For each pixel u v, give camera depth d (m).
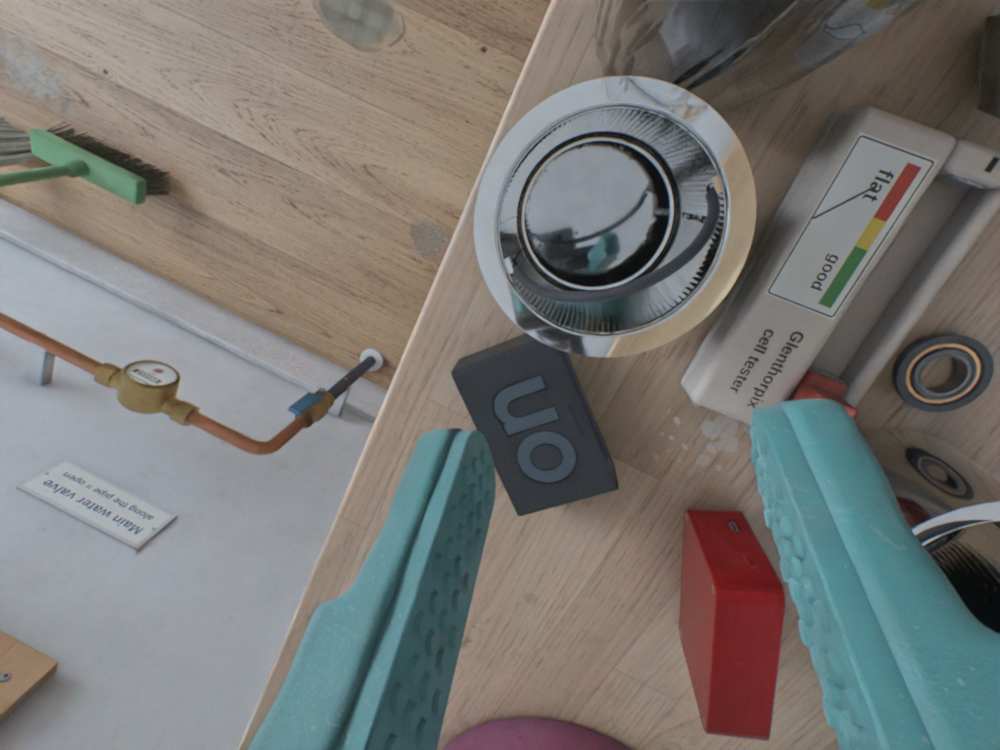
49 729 0.464
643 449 0.254
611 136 0.212
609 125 0.190
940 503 0.179
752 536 0.229
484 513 0.088
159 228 1.225
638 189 0.217
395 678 0.057
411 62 1.009
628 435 0.253
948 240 0.189
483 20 0.963
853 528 0.054
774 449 0.066
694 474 0.253
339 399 1.068
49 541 0.610
